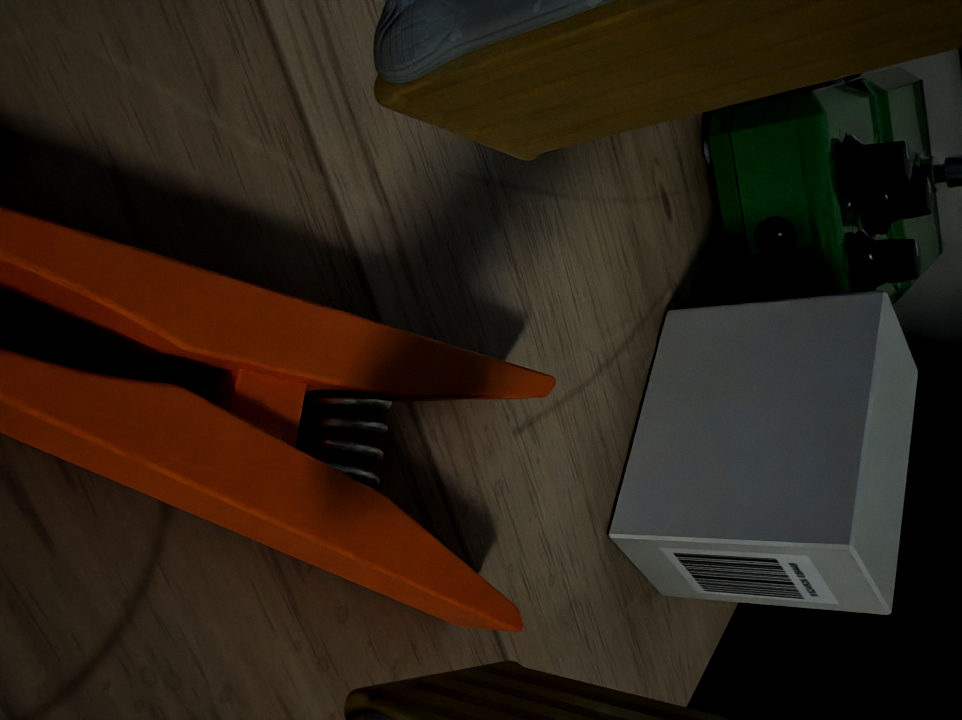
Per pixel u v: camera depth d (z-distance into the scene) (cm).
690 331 25.3
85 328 12.2
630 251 24.8
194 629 13.9
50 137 12.5
